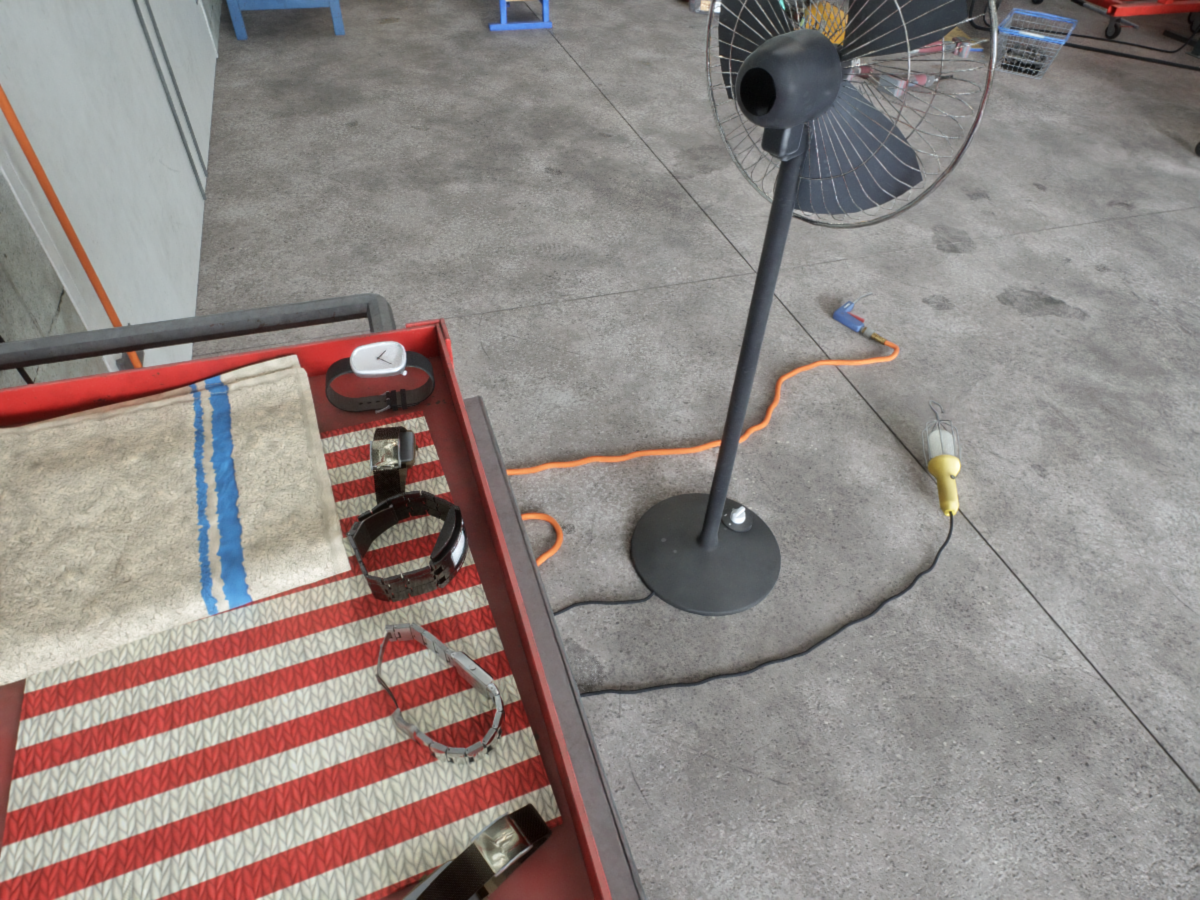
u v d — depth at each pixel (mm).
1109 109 3717
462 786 389
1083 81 3999
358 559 458
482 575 488
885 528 1714
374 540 499
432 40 3957
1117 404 2074
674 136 3224
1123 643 1527
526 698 430
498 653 444
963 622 1544
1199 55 4401
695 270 2462
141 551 464
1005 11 4920
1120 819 1278
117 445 530
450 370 584
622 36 4160
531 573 505
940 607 1567
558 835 379
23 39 1310
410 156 2960
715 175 2973
